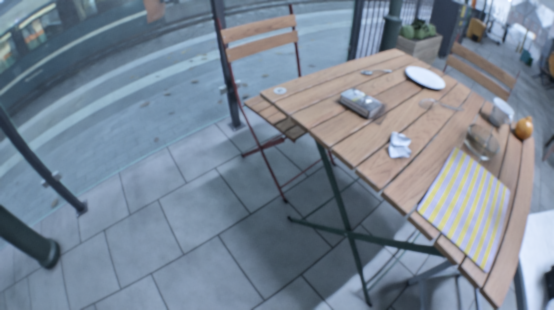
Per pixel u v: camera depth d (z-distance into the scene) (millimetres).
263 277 905
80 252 944
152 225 1088
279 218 1105
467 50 779
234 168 1342
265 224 1086
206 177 1303
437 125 452
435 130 440
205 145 1490
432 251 372
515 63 3545
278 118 918
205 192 1230
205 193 1225
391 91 553
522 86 2407
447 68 2414
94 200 1196
